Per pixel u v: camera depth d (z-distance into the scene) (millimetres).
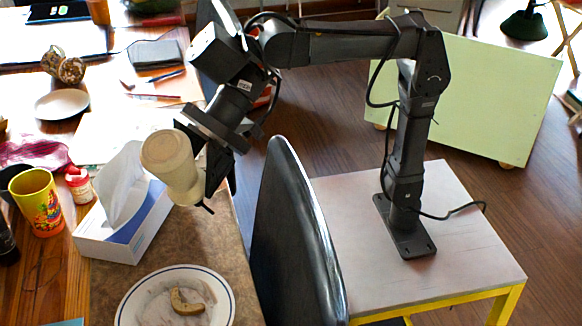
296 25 732
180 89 1509
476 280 982
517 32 3543
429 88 828
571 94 2873
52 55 1495
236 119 772
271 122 2705
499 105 2242
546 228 2151
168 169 692
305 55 763
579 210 2239
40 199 992
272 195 973
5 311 920
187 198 776
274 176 964
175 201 783
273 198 968
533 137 2250
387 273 990
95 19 1810
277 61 758
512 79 2150
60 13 1885
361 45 768
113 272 990
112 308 928
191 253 1031
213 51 718
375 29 769
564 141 2632
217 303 922
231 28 1370
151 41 1703
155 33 1800
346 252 1029
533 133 2239
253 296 955
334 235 1064
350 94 2939
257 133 842
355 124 2708
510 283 986
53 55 1494
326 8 3884
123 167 972
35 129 1346
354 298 944
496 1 4066
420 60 791
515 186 2353
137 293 931
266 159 1002
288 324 855
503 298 1035
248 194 2272
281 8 3794
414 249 1026
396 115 2524
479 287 970
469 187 2340
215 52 720
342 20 3722
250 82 766
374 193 1166
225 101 762
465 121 2363
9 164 1217
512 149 2330
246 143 780
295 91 2951
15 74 1561
